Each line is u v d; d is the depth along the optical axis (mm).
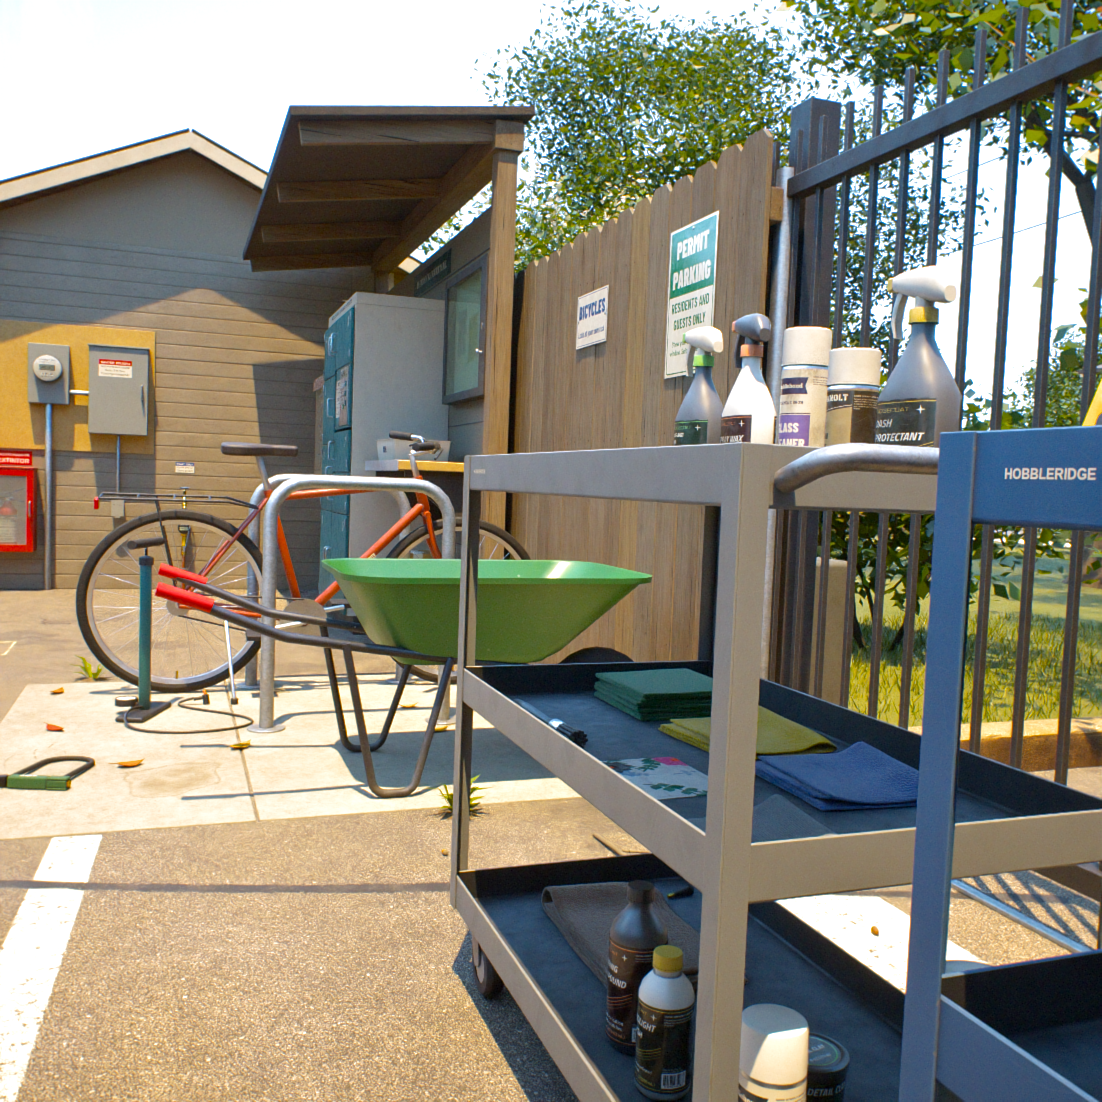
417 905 1994
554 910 1638
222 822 2413
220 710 3543
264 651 3275
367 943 1823
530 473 1356
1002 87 2070
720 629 875
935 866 626
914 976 642
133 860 2167
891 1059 1273
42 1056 1436
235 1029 1525
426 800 2637
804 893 904
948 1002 619
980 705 2138
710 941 883
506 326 4518
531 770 2951
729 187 2943
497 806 2624
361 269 7411
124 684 3908
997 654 4508
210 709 3552
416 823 2470
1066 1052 661
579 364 4020
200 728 3284
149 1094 1358
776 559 2853
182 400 7057
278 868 2154
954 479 615
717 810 875
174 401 7039
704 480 911
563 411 4173
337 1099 1363
